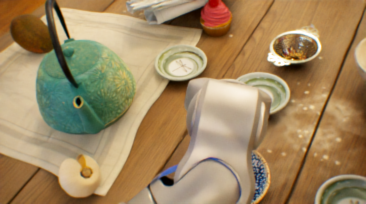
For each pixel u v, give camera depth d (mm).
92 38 805
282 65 669
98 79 557
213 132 253
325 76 636
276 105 593
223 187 248
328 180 479
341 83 620
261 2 814
